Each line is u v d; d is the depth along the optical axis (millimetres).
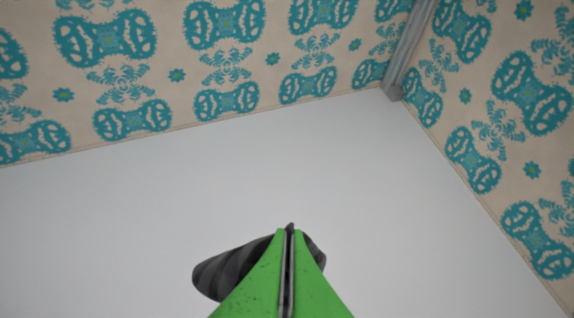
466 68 714
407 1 749
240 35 660
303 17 682
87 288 584
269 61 734
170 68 659
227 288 215
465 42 701
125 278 599
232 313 109
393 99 903
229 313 109
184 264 623
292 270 137
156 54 626
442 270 670
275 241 157
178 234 652
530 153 635
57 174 694
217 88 738
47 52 553
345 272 647
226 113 805
